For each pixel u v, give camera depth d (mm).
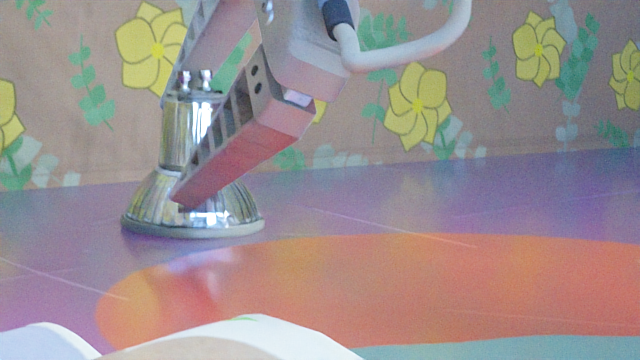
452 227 600
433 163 823
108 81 693
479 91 856
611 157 886
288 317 426
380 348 392
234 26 569
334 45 483
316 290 466
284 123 490
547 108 897
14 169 666
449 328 418
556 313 441
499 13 858
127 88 700
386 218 618
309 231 579
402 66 814
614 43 931
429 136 834
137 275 480
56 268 487
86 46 682
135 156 709
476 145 860
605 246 563
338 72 480
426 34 822
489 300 458
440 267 511
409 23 812
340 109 789
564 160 861
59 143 680
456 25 474
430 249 547
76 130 685
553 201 685
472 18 844
